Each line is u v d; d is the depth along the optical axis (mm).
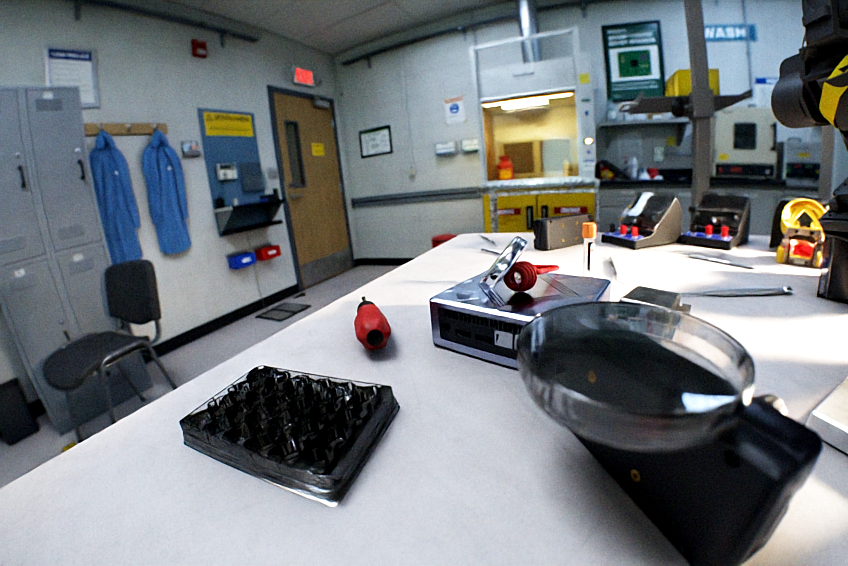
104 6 1533
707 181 605
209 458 174
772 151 1759
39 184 1173
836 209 196
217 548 118
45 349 1227
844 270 230
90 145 1659
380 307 408
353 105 3824
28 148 1102
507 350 241
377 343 275
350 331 346
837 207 194
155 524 126
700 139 588
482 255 627
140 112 1923
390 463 167
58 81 1406
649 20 2243
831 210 201
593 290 257
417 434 188
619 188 2331
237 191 2740
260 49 2777
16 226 1096
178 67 2114
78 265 1378
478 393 220
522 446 168
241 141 2724
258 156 2909
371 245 4310
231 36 2444
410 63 3357
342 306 426
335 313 403
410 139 3625
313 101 3459
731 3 1864
